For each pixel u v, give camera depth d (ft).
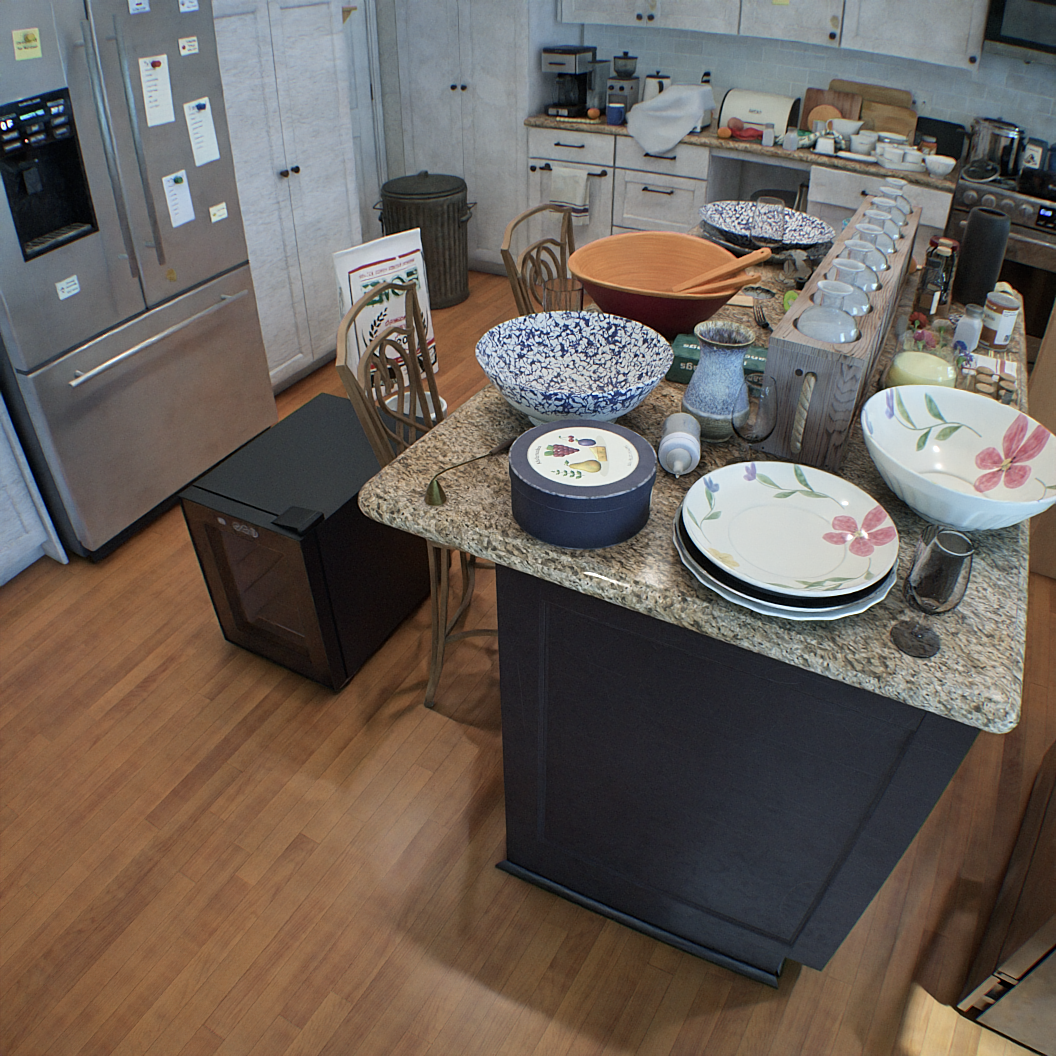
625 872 4.899
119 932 5.012
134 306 7.353
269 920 5.164
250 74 8.199
